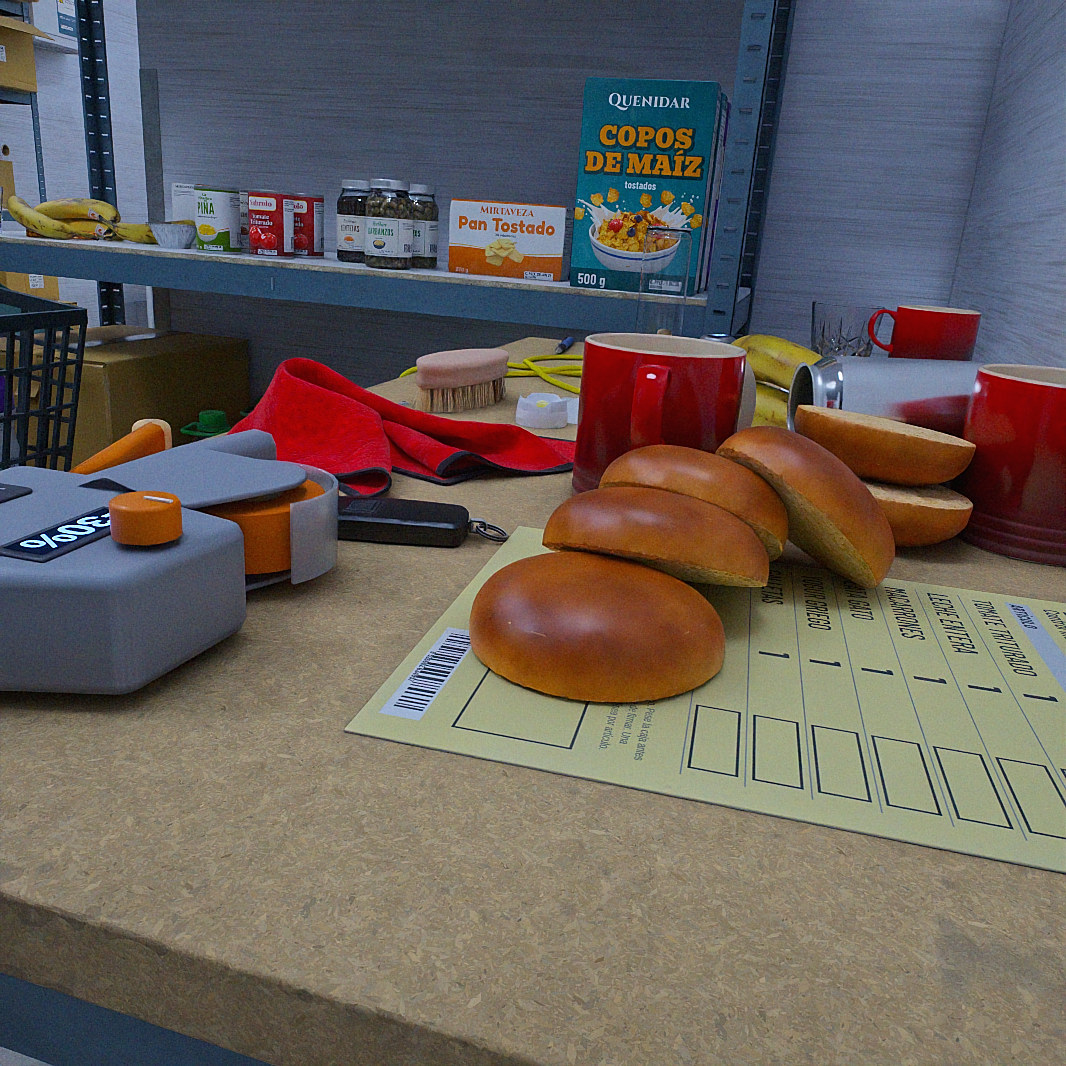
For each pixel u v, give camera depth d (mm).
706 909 209
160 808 230
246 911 199
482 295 1400
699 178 1291
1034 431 452
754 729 286
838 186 1687
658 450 390
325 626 338
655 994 185
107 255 1570
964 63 1577
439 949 192
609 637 293
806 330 1774
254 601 355
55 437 1486
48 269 1612
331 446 547
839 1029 179
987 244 1393
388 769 253
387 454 533
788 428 593
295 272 1478
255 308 2102
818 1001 186
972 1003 188
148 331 2087
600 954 194
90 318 6285
